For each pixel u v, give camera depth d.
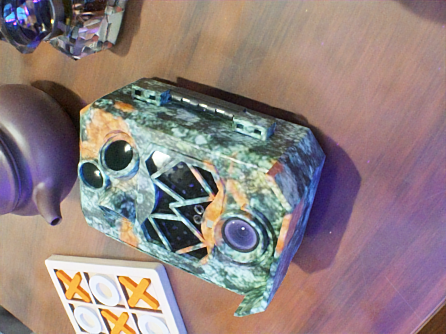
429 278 0.289
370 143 0.274
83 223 0.409
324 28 0.259
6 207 0.324
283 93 0.285
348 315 0.327
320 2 0.254
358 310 0.322
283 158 0.240
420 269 0.290
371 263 0.303
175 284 0.389
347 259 0.310
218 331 0.390
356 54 0.257
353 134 0.276
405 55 0.246
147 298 0.396
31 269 0.475
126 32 0.315
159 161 0.267
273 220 0.247
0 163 0.306
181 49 0.303
